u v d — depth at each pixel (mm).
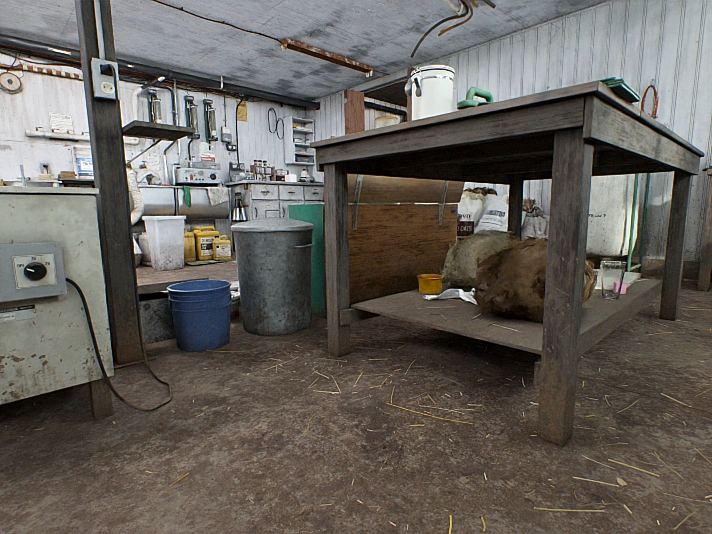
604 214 2985
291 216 2225
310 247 1908
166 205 4511
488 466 886
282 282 1793
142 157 4768
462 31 3806
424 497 793
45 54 4049
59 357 1020
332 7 3323
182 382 1341
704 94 2907
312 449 957
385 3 3269
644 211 3111
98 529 724
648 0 3078
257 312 1817
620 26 3225
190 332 1614
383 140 1226
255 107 5707
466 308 1475
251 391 1267
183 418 1107
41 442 1000
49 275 947
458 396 1216
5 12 3333
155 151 4860
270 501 788
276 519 742
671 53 3014
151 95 4669
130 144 4666
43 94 4081
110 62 1342
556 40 3578
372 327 1935
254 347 1674
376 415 1110
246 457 929
